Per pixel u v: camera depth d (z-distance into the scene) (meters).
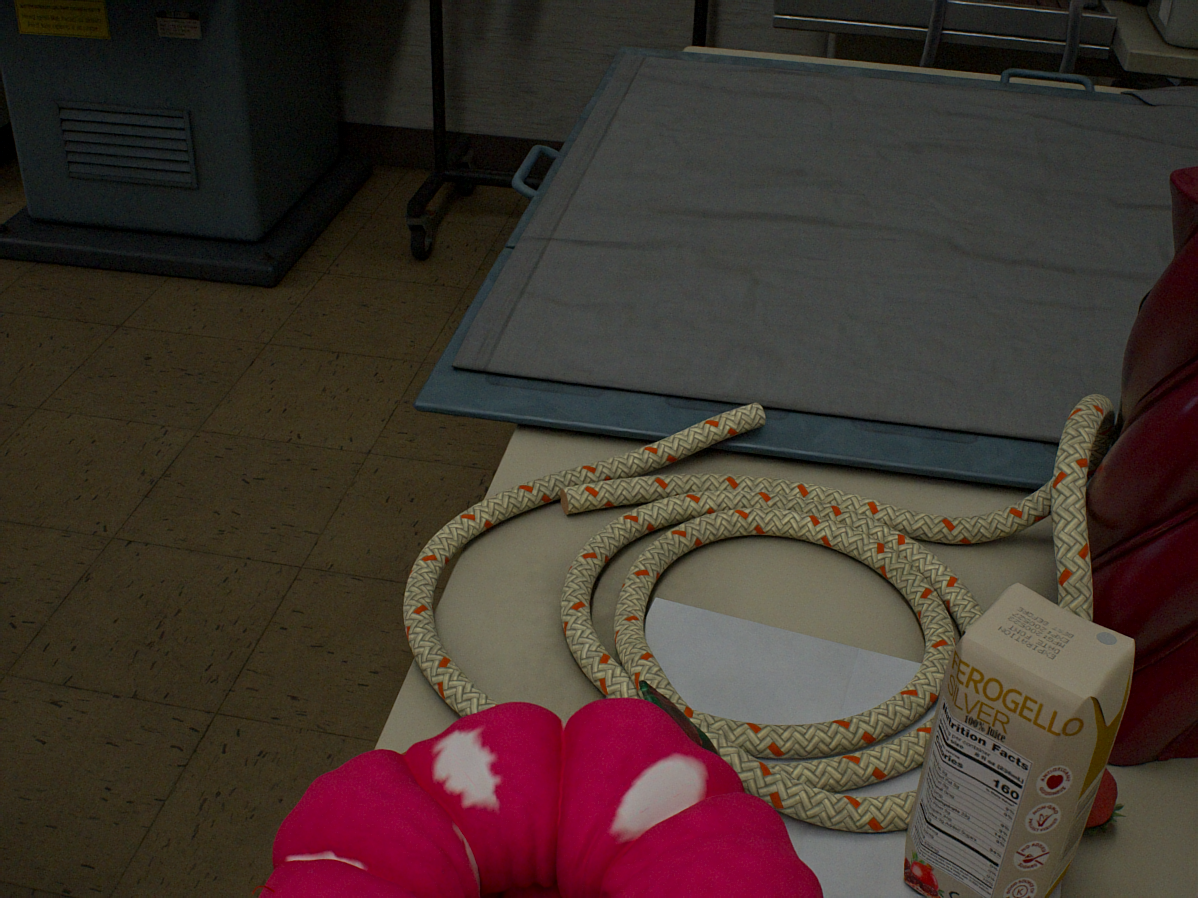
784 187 0.873
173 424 2.259
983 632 0.371
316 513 2.061
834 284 0.756
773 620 0.536
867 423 0.643
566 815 0.263
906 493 0.612
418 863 0.251
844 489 0.613
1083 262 0.792
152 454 2.182
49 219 2.790
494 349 0.684
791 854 0.254
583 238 0.797
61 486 2.100
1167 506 0.424
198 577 1.924
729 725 0.469
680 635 0.525
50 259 2.744
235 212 2.695
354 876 0.244
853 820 0.436
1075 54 1.217
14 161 3.226
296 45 2.774
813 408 0.648
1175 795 0.462
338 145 3.097
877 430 0.638
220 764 1.626
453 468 2.174
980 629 0.372
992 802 0.380
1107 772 0.440
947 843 0.399
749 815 0.260
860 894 0.423
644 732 0.274
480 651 0.516
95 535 1.998
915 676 0.495
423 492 2.116
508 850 0.263
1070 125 0.995
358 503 2.086
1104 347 0.704
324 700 1.725
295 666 1.776
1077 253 0.803
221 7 2.467
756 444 0.626
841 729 0.469
